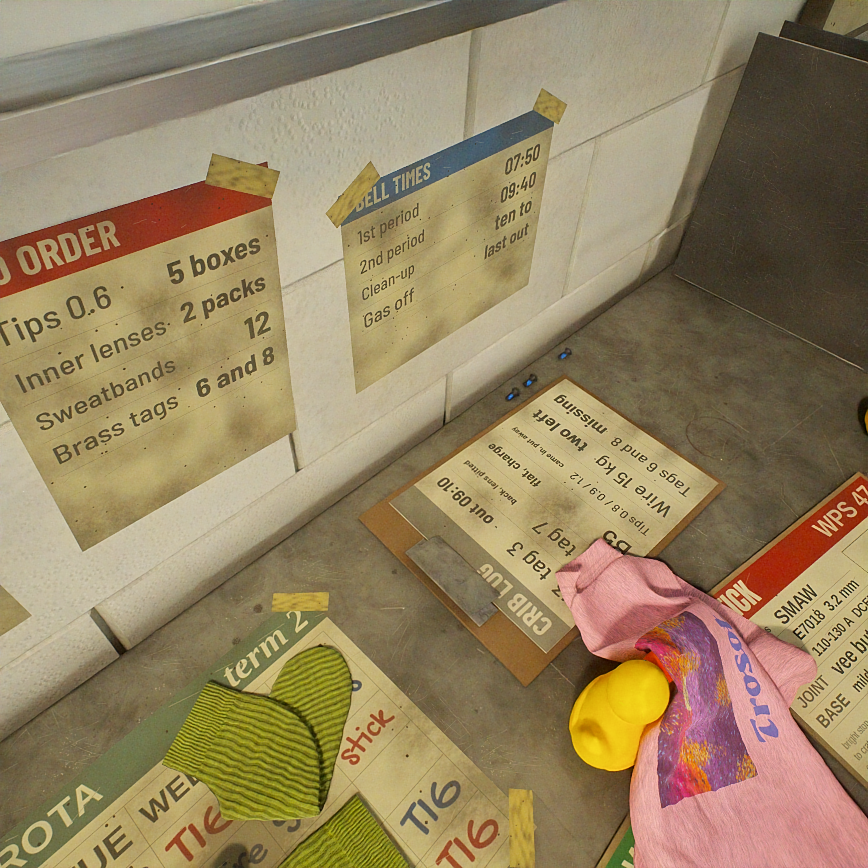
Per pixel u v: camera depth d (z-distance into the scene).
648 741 0.474
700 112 0.810
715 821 0.469
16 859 0.456
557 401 0.771
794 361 0.841
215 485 0.548
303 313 0.509
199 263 0.414
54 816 0.474
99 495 0.461
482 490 0.680
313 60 0.327
